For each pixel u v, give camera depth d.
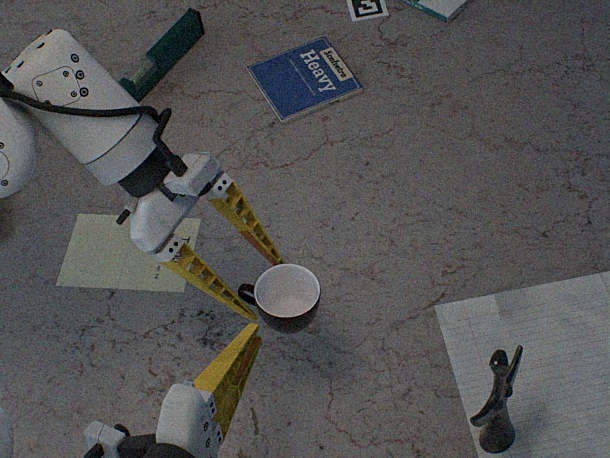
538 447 1.172
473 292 1.293
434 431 1.193
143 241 1.088
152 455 0.993
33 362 1.290
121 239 1.384
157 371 1.268
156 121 1.109
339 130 1.461
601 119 1.432
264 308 1.176
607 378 1.212
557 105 1.453
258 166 1.436
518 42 1.528
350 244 1.350
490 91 1.478
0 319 1.330
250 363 1.117
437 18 1.566
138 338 1.296
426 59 1.524
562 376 1.218
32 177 1.459
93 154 1.054
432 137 1.439
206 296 1.323
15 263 1.378
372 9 1.592
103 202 1.423
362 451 1.187
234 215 1.145
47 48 1.018
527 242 1.329
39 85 1.017
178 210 1.102
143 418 1.234
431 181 1.397
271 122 1.480
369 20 1.579
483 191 1.380
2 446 0.746
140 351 1.286
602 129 1.422
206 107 1.507
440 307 1.285
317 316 1.293
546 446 1.171
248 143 1.461
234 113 1.495
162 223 1.091
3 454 0.746
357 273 1.324
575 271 1.298
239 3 1.625
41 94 1.022
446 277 1.309
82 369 1.278
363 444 1.192
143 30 1.609
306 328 1.284
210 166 1.045
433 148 1.428
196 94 1.523
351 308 1.295
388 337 1.268
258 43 1.571
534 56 1.509
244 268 1.342
